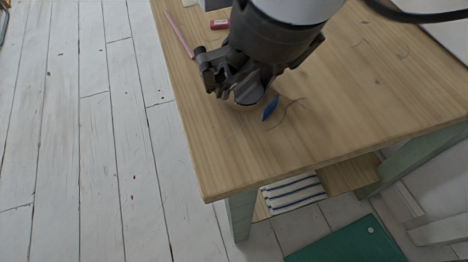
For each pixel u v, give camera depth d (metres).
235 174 0.286
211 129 0.319
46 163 1.164
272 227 0.960
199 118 0.329
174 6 0.461
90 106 1.323
